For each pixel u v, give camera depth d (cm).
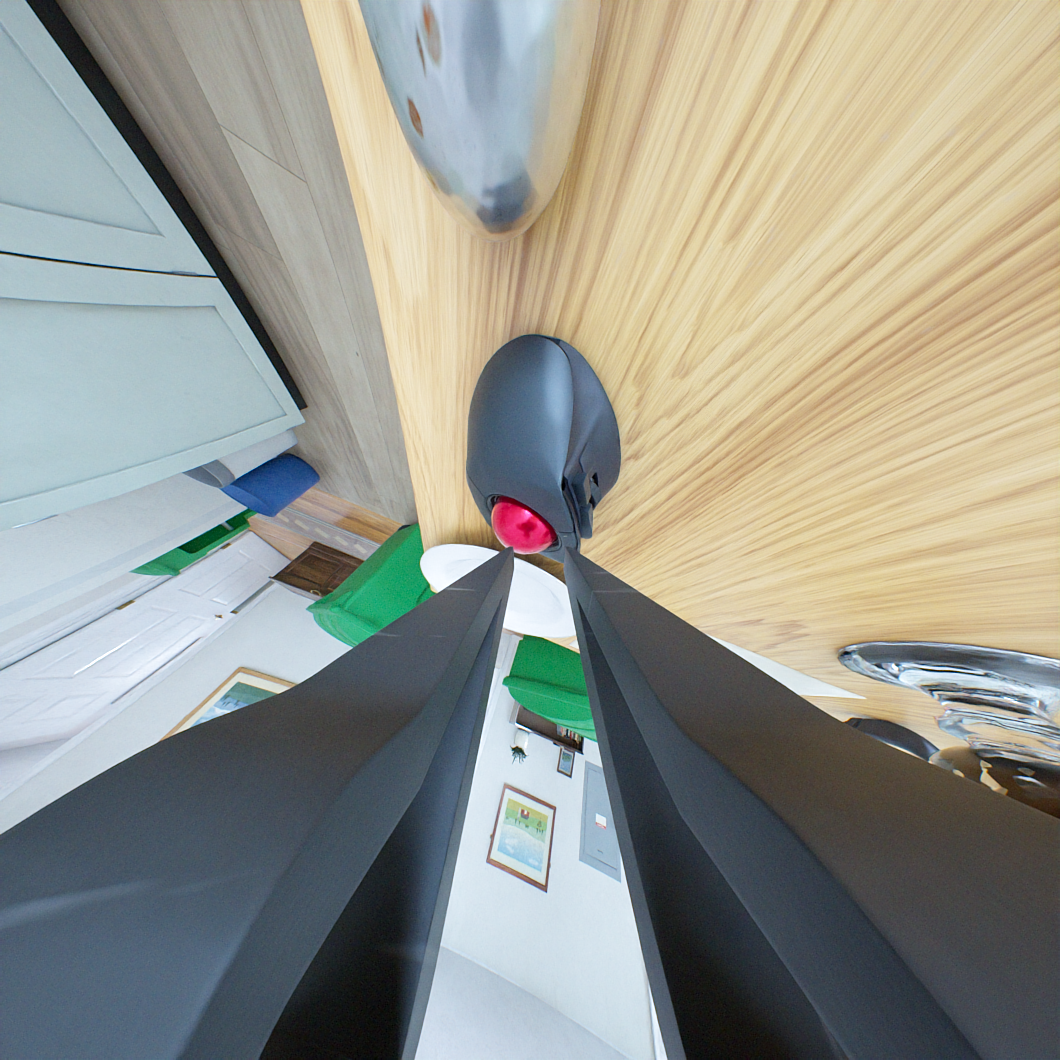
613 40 5.8
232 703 223.2
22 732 244.8
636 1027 197.3
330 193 63.0
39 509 68.8
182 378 77.8
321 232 68.6
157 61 61.0
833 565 13.2
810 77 5.6
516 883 209.4
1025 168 5.9
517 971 192.1
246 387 90.4
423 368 11.8
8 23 55.5
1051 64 5.4
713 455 10.7
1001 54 5.4
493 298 9.0
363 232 9.0
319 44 7.1
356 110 7.4
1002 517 10.0
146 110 66.5
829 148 5.9
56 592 116.4
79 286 62.9
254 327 92.6
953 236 6.4
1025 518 9.8
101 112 61.4
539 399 8.9
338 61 7.1
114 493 75.8
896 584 13.0
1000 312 6.9
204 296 76.0
